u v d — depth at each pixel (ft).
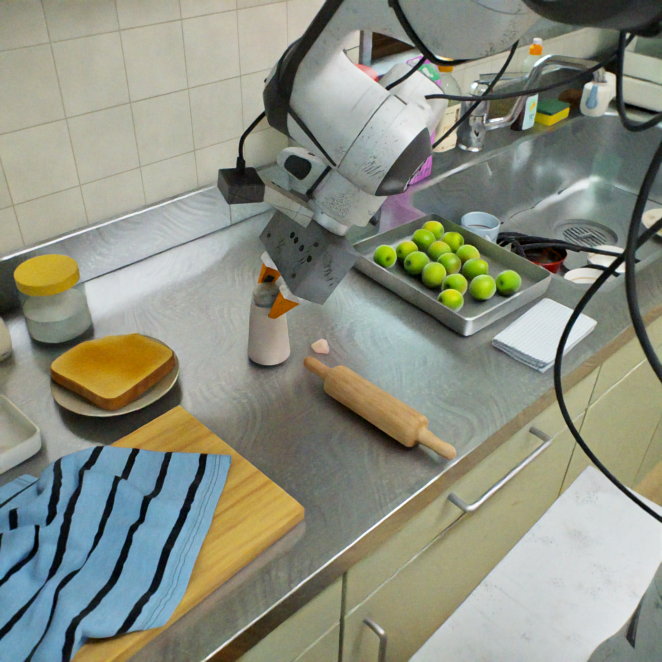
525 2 1.216
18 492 2.443
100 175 3.434
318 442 2.733
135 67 3.302
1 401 2.779
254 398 2.927
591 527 2.550
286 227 2.864
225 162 3.924
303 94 2.231
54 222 3.381
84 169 3.362
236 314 3.402
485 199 5.178
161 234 3.796
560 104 5.597
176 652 2.050
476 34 1.640
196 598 2.149
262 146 4.056
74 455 2.487
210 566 2.207
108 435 2.740
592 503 2.638
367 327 3.339
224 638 2.080
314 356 3.157
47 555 2.142
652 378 4.433
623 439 4.657
